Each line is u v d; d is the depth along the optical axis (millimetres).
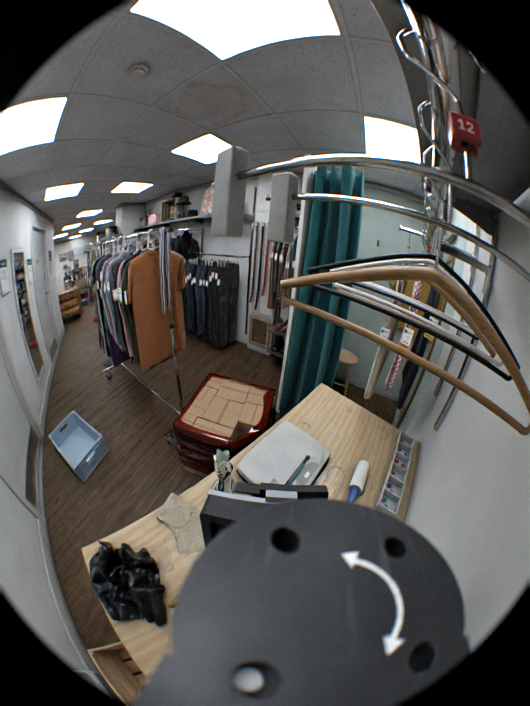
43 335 1674
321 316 261
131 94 395
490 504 101
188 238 2546
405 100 337
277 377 2576
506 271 196
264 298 2711
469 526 124
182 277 1401
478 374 320
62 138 371
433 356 1052
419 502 382
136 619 148
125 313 1101
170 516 407
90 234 6118
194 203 2809
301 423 775
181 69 351
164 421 1744
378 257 237
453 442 351
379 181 1499
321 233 1263
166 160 1505
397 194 1512
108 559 208
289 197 150
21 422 746
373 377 761
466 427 305
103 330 1645
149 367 1335
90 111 332
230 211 118
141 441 1494
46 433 1124
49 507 627
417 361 176
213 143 1284
